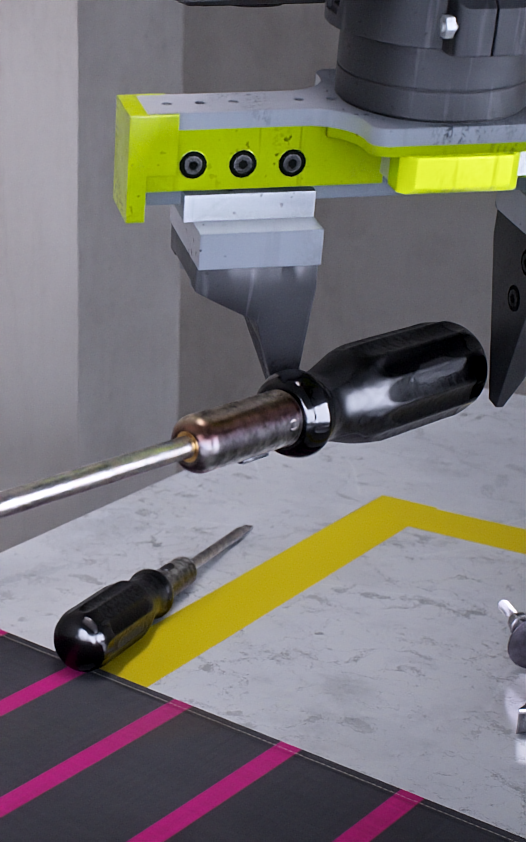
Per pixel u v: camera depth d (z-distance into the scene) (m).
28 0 1.175
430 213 2.383
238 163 0.449
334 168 0.454
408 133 0.429
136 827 0.622
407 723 0.709
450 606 0.835
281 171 0.452
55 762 0.673
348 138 0.443
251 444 0.437
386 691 0.740
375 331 2.485
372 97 0.439
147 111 0.442
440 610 0.830
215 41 2.578
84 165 2.465
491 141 0.433
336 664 0.769
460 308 2.380
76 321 1.282
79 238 2.483
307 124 0.447
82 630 0.743
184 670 0.765
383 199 2.431
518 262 0.482
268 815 0.629
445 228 2.371
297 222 0.454
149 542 0.933
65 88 1.225
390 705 0.727
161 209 2.648
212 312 2.688
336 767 0.665
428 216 2.386
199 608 0.837
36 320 1.241
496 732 0.700
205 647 0.790
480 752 0.683
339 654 0.780
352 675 0.757
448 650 0.783
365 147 0.436
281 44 2.497
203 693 0.741
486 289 2.346
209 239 0.447
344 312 2.515
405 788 0.654
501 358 0.497
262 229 0.449
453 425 1.153
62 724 0.706
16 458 1.247
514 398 1.220
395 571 0.883
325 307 2.537
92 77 2.447
